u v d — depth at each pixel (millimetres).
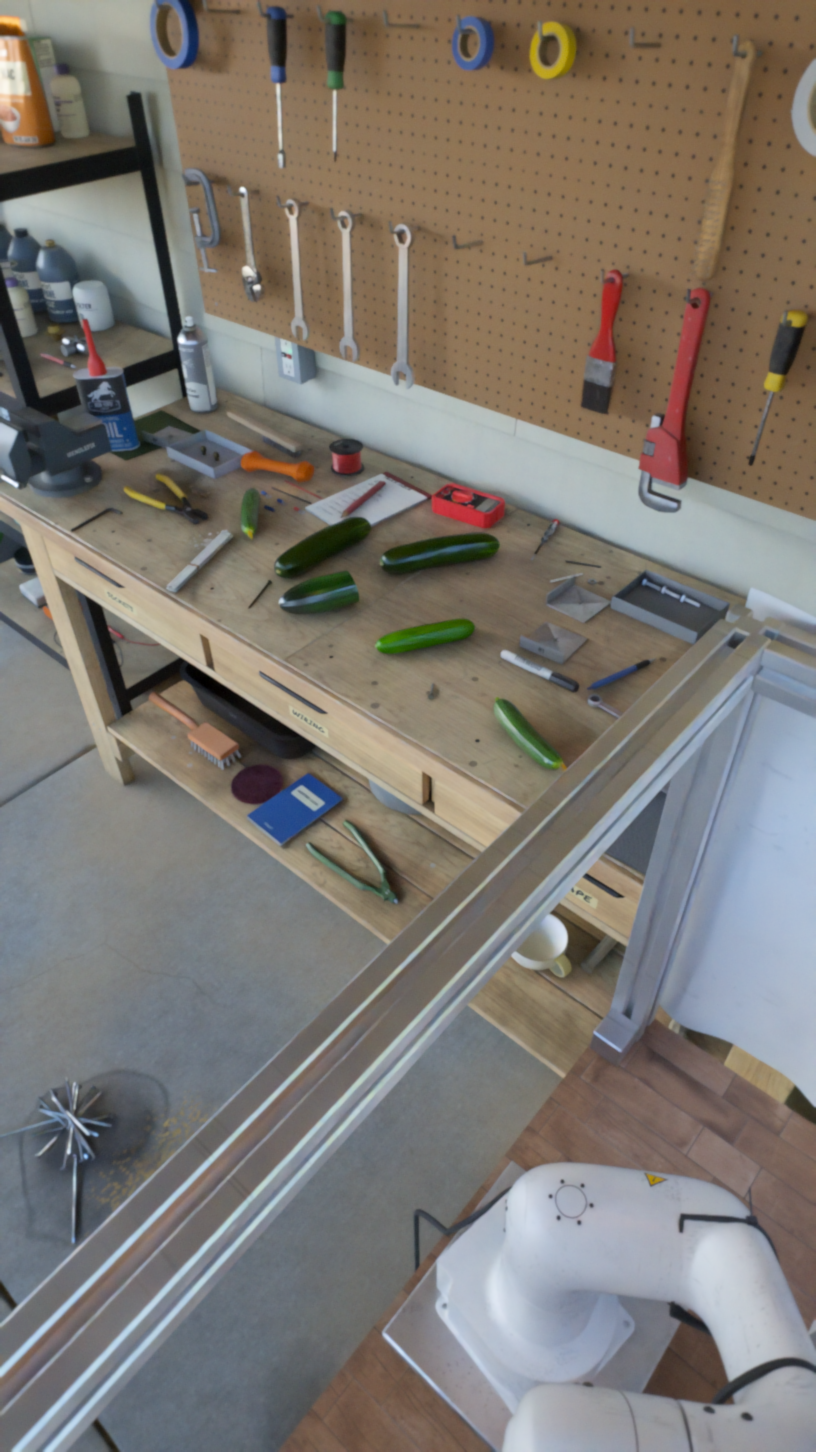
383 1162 1755
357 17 1453
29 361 2195
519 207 1437
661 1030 1036
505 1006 1743
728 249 1259
